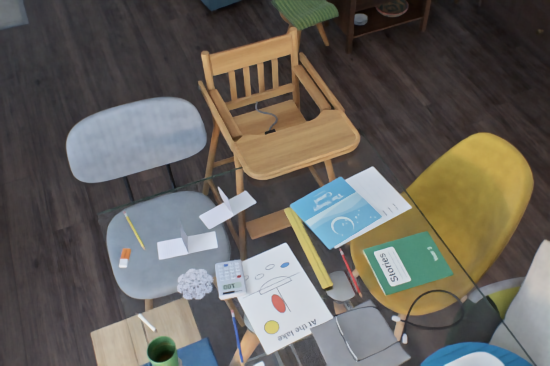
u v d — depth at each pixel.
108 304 2.558
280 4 3.501
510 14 3.673
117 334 1.969
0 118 3.339
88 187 2.995
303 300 1.693
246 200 1.936
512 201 1.918
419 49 3.676
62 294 2.595
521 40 3.699
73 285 2.623
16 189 2.995
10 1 4.103
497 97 3.371
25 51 3.736
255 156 2.041
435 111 3.308
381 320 1.647
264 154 2.046
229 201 1.934
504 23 3.795
